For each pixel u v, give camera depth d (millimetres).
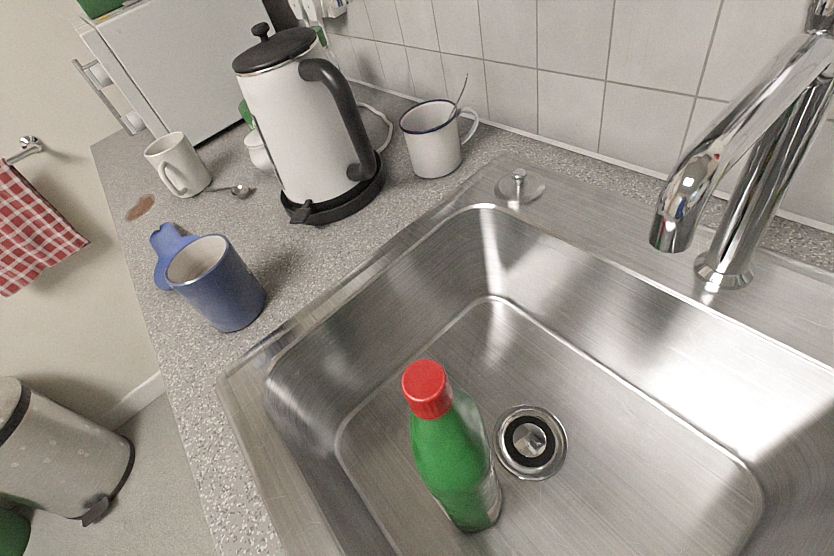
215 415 431
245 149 866
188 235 651
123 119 858
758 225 321
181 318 552
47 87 1081
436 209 554
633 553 399
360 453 538
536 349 569
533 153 585
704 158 187
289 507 345
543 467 469
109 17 761
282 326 486
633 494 430
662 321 410
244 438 399
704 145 190
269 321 503
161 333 543
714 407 416
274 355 461
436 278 573
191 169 758
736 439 416
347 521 381
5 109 1051
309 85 500
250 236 640
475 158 616
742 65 361
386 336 559
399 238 535
